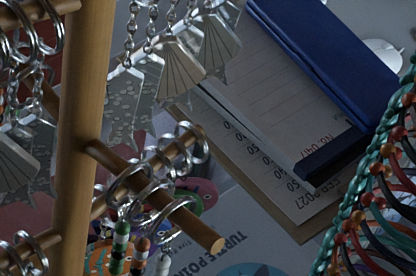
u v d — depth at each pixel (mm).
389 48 1207
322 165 666
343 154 682
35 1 328
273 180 671
